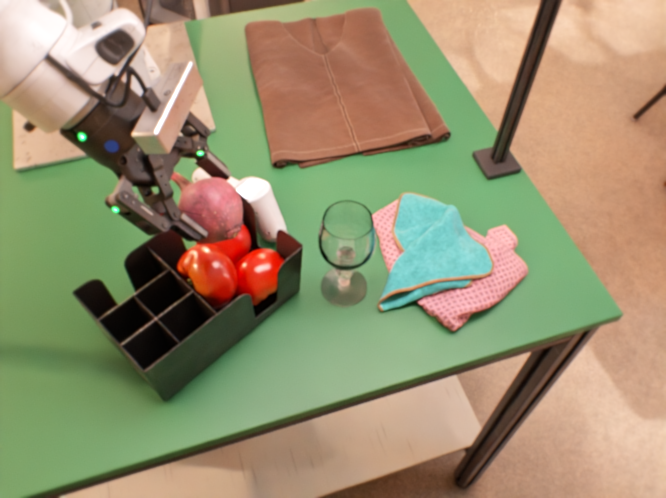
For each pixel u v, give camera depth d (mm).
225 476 1334
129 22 496
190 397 732
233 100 1053
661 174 2228
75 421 711
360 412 1427
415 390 1462
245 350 770
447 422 1417
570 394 1712
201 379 746
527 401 1056
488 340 786
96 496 1304
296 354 768
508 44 2681
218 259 714
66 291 817
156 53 1111
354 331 789
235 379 747
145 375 647
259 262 754
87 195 918
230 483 1325
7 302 805
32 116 502
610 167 2244
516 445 1623
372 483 1557
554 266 857
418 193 934
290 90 1033
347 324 795
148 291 717
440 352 774
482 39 2699
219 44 1146
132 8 2786
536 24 765
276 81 1042
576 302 823
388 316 804
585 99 2470
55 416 714
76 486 683
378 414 1425
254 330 787
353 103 1033
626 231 2066
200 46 1141
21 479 671
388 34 1159
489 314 809
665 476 1583
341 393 739
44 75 478
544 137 2332
